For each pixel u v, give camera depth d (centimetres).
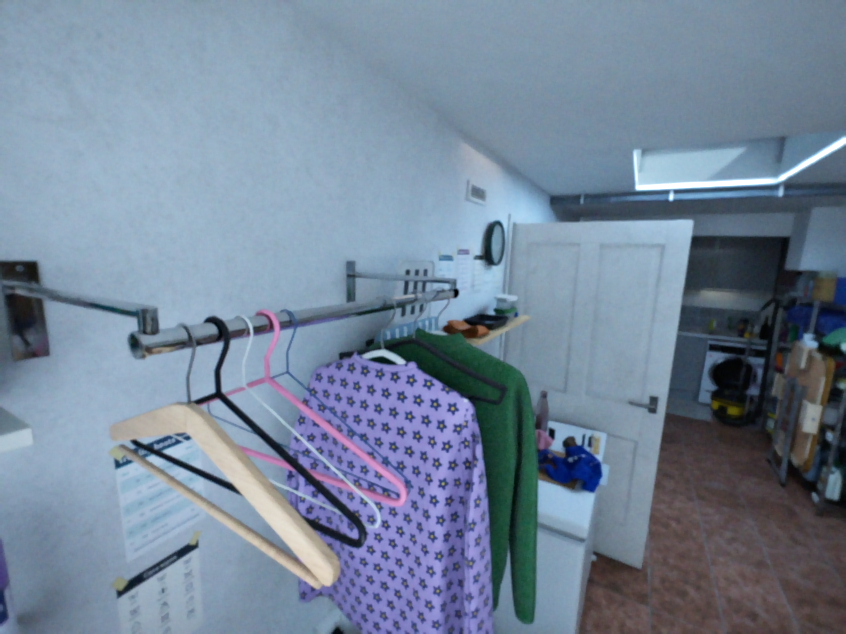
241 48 77.3
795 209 368.5
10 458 54.6
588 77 115.0
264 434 41.6
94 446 63.2
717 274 504.8
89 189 58.9
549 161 215.7
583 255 223.6
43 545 58.9
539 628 156.9
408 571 74.9
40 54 52.6
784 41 93.4
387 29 93.6
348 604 86.7
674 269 201.3
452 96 131.8
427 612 71.3
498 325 188.0
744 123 148.5
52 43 53.5
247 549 92.6
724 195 274.2
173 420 43.0
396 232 132.8
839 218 344.0
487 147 191.9
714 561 238.4
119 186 62.2
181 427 42.2
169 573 76.4
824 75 109.4
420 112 137.5
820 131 154.6
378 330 130.1
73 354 59.4
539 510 150.9
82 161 57.8
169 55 66.3
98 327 61.8
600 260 220.3
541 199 305.9
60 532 60.5
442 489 67.5
